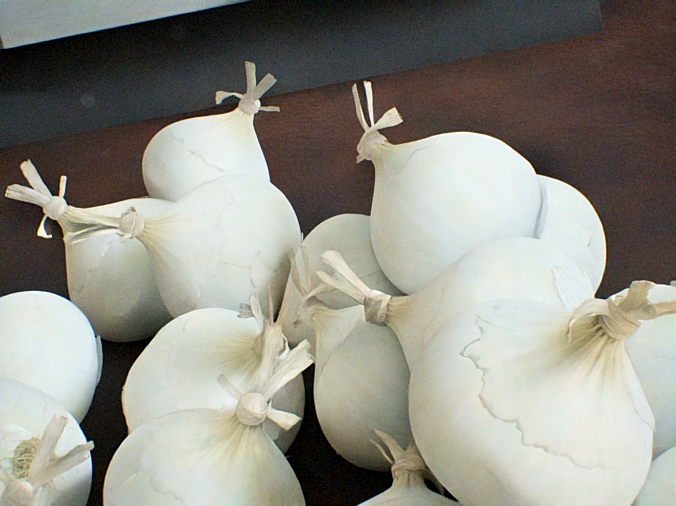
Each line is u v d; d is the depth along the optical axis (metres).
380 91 1.055
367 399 0.572
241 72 1.085
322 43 1.076
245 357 0.599
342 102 1.050
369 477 0.622
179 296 0.686
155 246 0.685
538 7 1.066
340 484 0.622
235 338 0.608
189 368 0.603
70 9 0.992
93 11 0.992
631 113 0.926
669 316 0.543
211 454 0.531
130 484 0.536
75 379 0.665
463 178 0.586
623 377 0.443
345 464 0.635
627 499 0.450
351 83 1.083
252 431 0.533
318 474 0.632
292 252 0.639
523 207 0.599
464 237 0.587
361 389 0.573
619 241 0.772
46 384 0.656
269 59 1.081
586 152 0.885
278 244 0.682
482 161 0.591
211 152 0.835
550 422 0.433
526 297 0.515
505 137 0.931
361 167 0.934
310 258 0.657
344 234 0.657
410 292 0.613
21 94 1.089
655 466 0.467
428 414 0.449
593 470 0.436
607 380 0.437
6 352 0.656
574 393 0.435
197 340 0.612
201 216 0.682
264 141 1.010
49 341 0.664
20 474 0.580
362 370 0.574
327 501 0.613
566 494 0.435
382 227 0.601
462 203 0.584
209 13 1.064
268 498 0.535
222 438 0.533
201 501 0.524
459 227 0.585
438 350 0.457
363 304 0.570
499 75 1.036
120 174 1.008
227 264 0.674
